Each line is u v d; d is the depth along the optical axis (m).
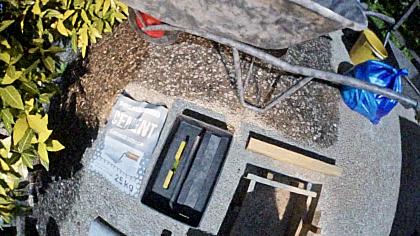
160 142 0.703
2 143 0.189
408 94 0.639
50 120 0.731
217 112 0.753
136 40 0.940
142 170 0.652
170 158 0.674
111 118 0.727
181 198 0.614
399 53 0.700
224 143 0.699
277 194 0.707
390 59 0.696
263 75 0.830
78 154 0.668
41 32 0.354
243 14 0.304
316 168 0.587
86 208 0.568
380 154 0.651
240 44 0.474
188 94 0.787
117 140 0.690
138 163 0.655
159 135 0.714
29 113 0.319
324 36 0.998
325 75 0.380
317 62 0.884
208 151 0.681
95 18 0.575
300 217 0.581
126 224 0.561
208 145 0.690
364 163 0.641
